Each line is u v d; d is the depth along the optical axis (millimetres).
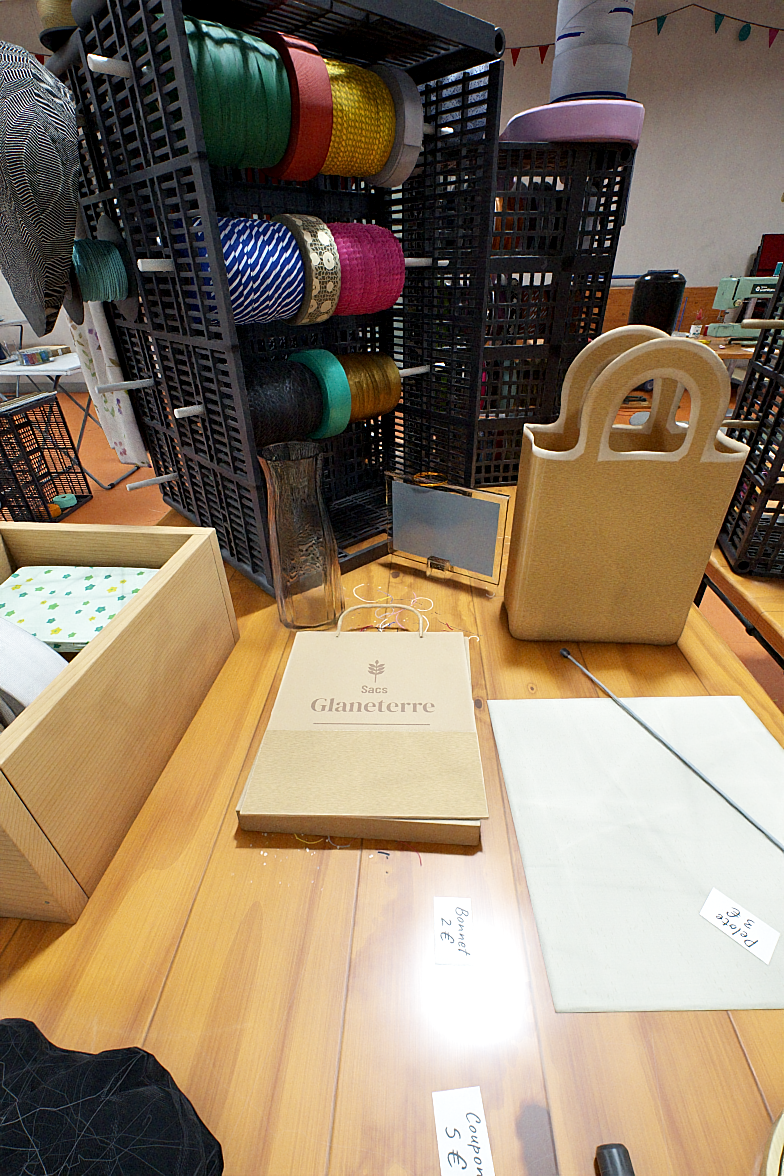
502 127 4241
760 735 457
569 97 697
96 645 355
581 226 766
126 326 722
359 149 557
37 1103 236
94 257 613
